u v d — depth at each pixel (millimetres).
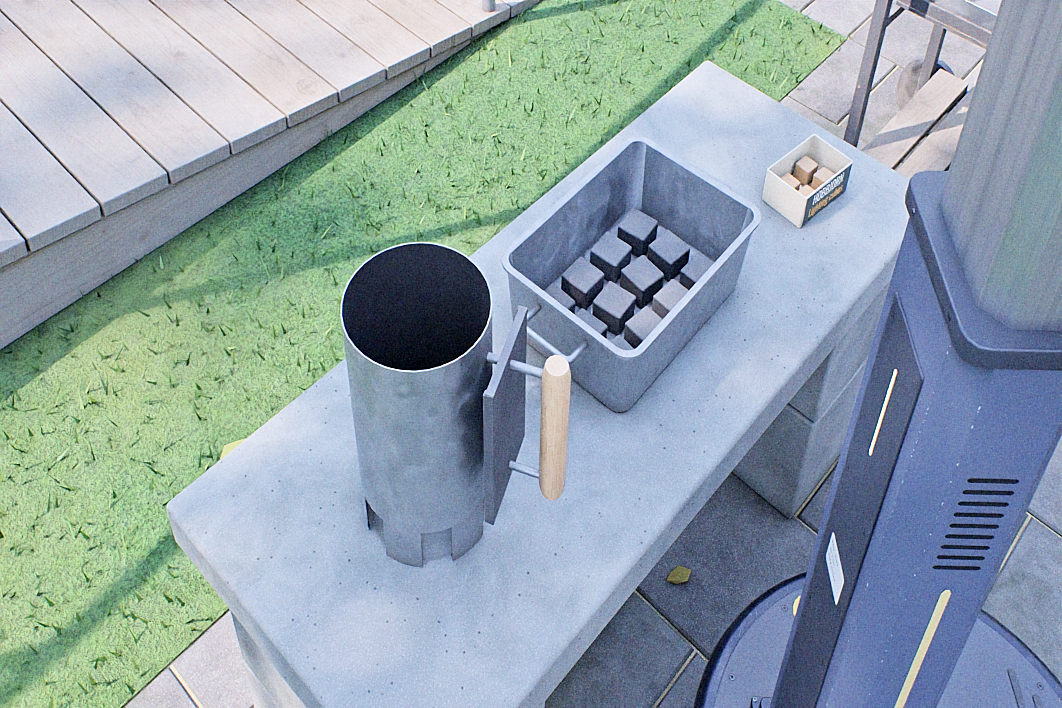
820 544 1028
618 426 1271
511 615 1109
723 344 1360
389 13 2609
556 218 1362
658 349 1266
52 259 1978
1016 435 749
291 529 1169
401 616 1105
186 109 2236
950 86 2286
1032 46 649
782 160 1529
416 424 1008
